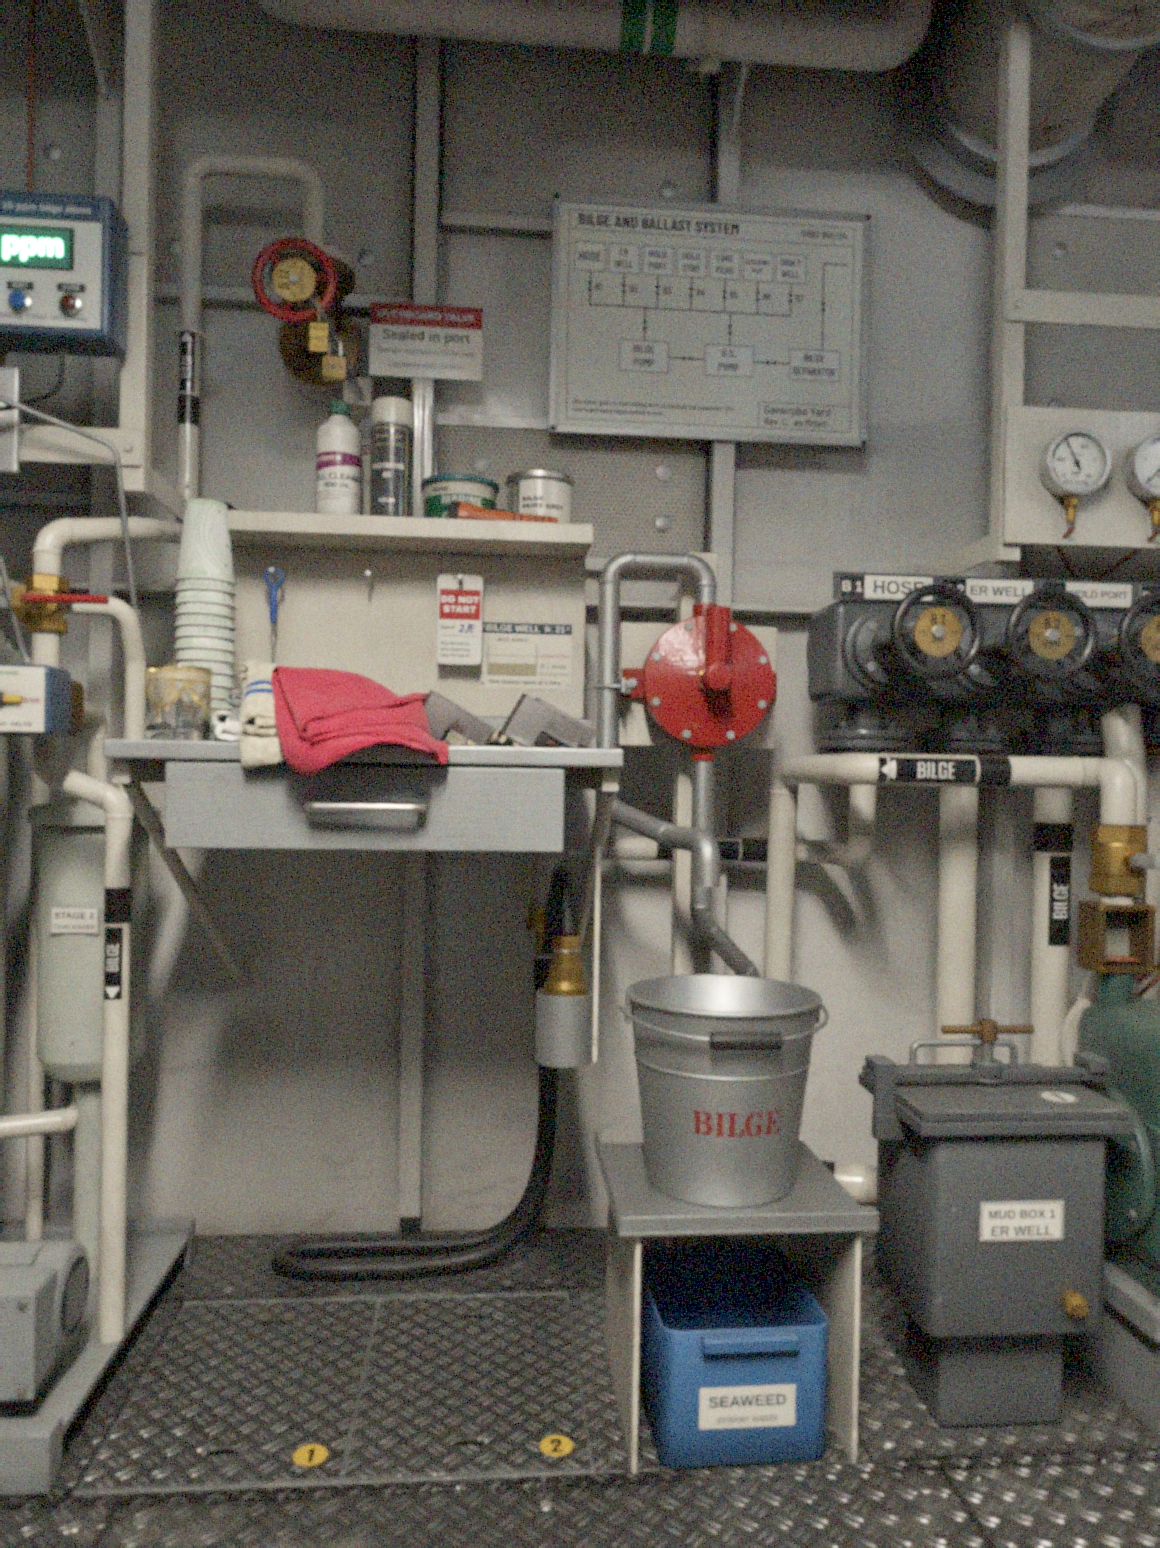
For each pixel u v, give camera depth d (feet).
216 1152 6.360
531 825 4.248
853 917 6.706
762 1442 4.283
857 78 6.673
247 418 6.348
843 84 6.665
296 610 5.496
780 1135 4.462
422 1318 5.416
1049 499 5.461
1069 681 5.496
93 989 5.204
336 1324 5.342
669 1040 4.433
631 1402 4.266
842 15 5.718
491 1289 5.733
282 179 5.853
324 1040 6.414
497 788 4.235
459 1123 6.491
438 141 6.259
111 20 6.042
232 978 6.168
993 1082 4.687
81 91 6.156
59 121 6.146
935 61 6.281
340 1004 6.421
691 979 5.137
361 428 5.514
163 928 6.324
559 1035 4.733
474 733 4.376
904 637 5.024
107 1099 4.774
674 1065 4.432
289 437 6.371
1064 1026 5.347
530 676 5.603
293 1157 6.402
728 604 6.387
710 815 5.529
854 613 5.447
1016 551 5.489
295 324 5.673
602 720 5.468
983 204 6.502
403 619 5.545
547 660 5.611
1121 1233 4.718
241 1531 3.865
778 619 6.650
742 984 5.120
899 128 6.460
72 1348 4.740
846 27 5.700
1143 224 6.746
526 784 4.246
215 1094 6.358
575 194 6.242
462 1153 6.493
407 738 3.961
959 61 6.075
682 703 5.400
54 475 6.156
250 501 6.353
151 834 4.630
